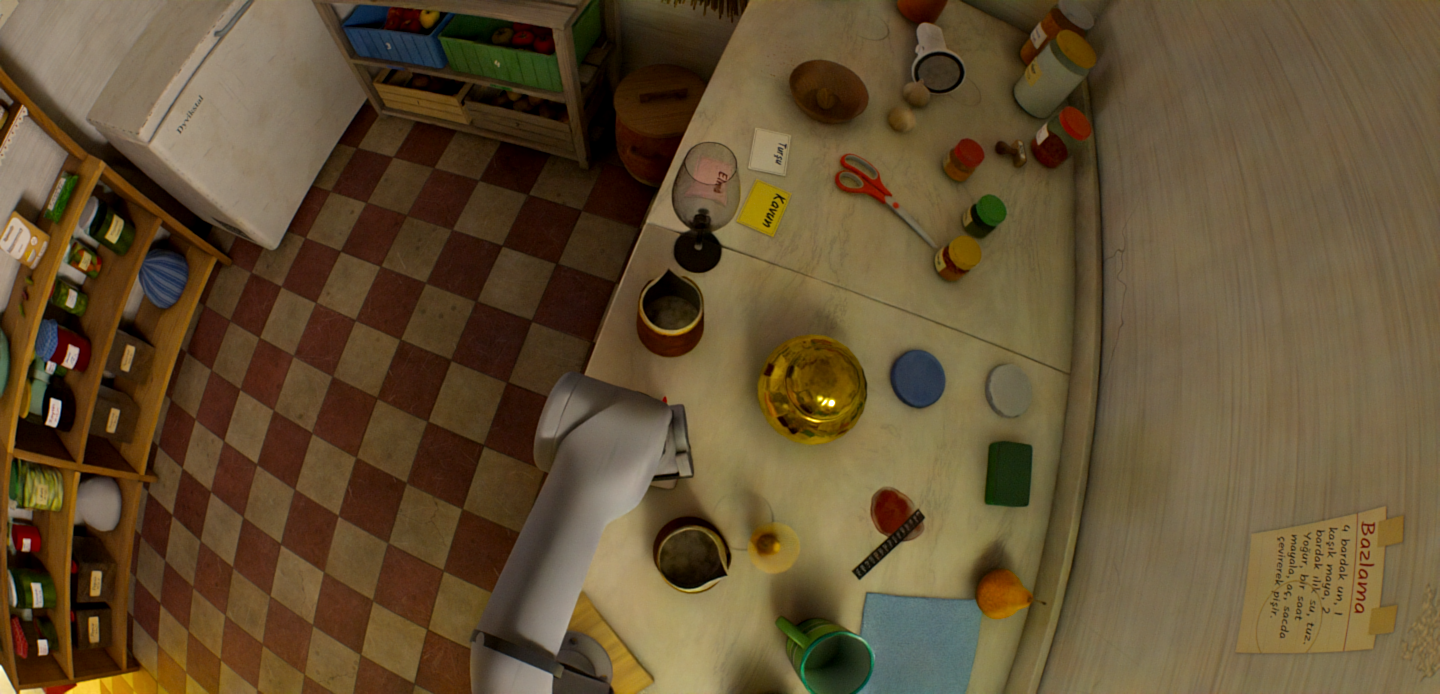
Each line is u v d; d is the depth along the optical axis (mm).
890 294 804
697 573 661
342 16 1340
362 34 1267
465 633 1303
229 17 871
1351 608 204
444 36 1273
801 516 699
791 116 875
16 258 506
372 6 1324
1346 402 289
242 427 1341
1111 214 817
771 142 851
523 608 213
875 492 719
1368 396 259
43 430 699
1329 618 226
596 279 1645
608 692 532
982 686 653
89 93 709
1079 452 720
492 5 1117
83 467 809
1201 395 520
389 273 1562
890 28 981
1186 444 524
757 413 730
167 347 1243
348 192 1619
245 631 1147
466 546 1377
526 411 1509
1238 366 465
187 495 1227
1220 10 522
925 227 847
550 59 1271
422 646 1268
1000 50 1018
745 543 680
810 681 578
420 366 1499
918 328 795
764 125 863
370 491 1373
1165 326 623
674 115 1441
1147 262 693
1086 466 705
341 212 1596
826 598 671
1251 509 385
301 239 1548
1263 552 345
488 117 1603
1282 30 388
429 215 1634
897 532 706
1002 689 654
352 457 1390
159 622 1044
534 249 1647
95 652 752
